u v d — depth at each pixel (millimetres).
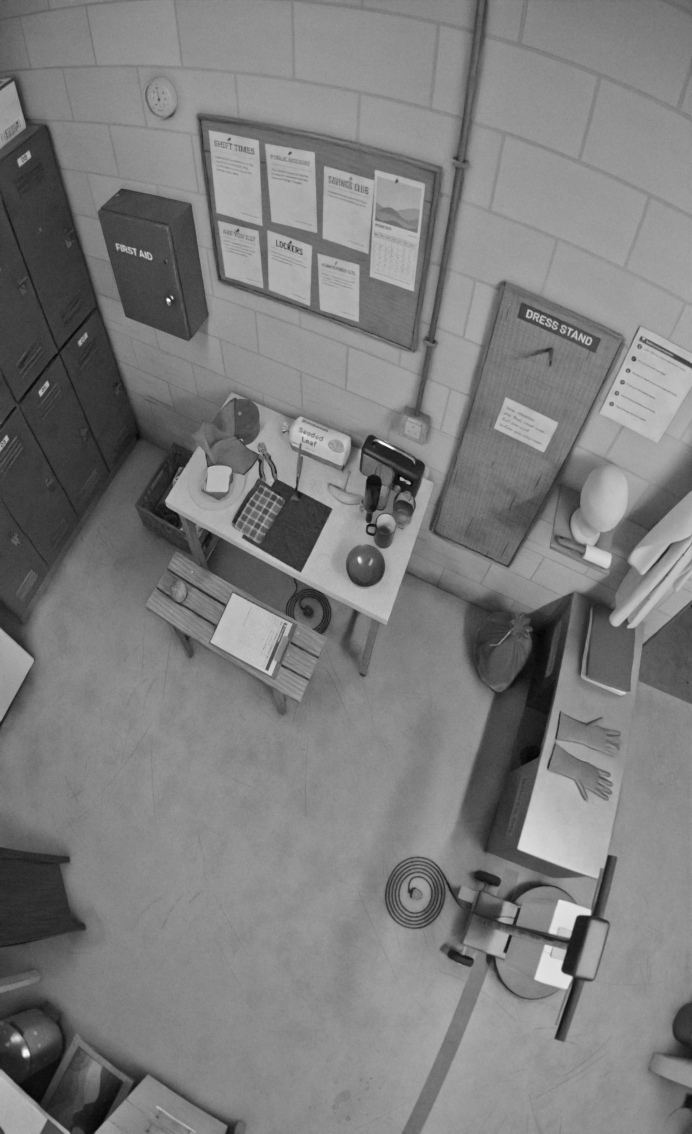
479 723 2300
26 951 1721
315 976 1746
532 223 1228
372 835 2065
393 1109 1399
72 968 1709
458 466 1973
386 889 1931
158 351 2478
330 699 2397
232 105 1408
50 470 2433
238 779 2208
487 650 2273
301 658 2064
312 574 1926
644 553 1612
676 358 1216
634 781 2063
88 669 2467
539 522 1963
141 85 1482
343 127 1310
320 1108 1418
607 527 1492
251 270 1821
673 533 1407
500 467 1861
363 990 1705
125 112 1586
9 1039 1249
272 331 2006
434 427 1922
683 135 863
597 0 787
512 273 1356
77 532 2859
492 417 1726
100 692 2408
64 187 1986
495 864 1953
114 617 2616
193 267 1900
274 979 1741
